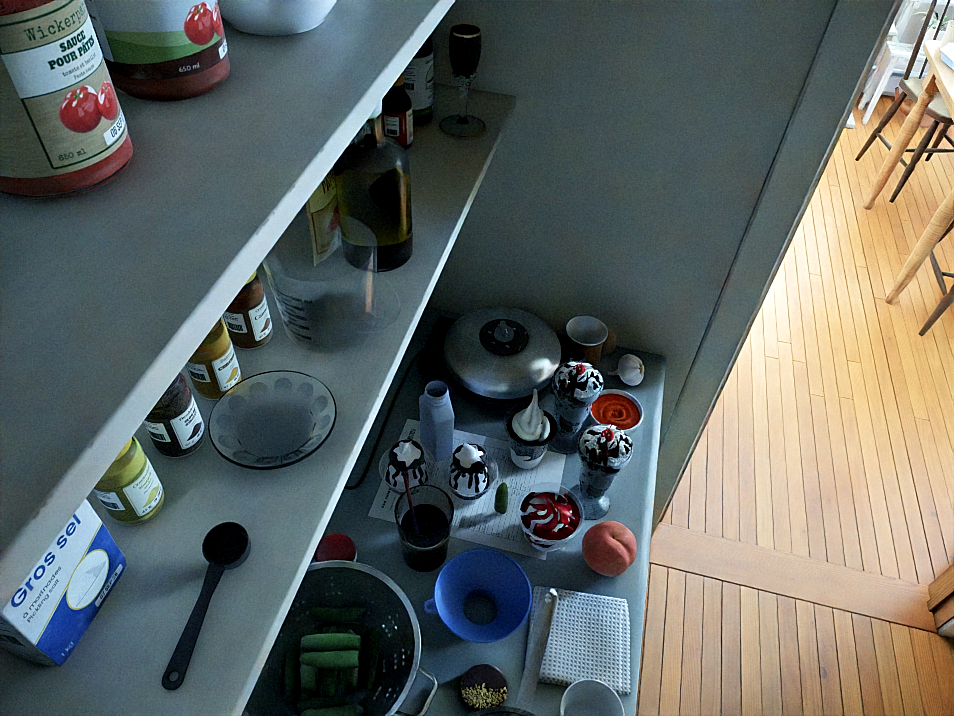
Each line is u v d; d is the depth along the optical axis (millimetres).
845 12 928
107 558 527
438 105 1100
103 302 333
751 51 1005
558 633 1020
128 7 417
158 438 604
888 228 3250
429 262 834
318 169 435
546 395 1344
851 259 3073
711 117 1086
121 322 324
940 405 2508
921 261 2698
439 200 923
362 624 989
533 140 1187
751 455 2313
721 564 2035
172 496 602
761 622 1924
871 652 1882
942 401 2521
